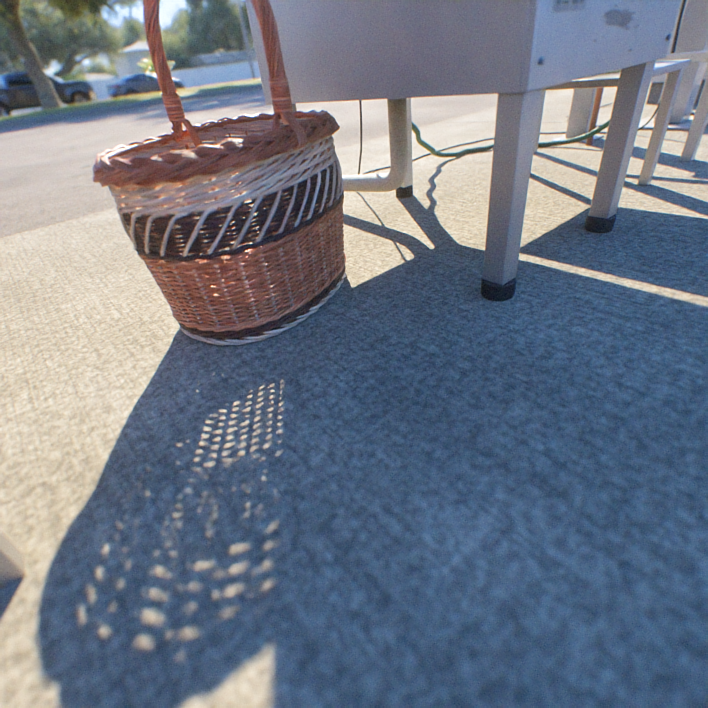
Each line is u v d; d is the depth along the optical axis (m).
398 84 0.633
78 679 0.304
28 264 1.134
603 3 0.528
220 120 0.755
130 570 0.370
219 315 0.620
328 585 0.339
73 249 1.202
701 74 1.562
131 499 0.434
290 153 0.571
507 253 0.633
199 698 0.287
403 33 0.588
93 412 0.563
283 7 0.746
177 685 0.294
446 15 0.531
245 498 0.419
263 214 0.563
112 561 0.379
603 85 0.793
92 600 0.351
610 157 0.793
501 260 0.644
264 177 0.545
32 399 0.605
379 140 2.207
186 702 0.286
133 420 0.540
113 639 0.324
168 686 0.294
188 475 0.452
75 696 0.296
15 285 1.009
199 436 0.501
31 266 1.117
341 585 0.338
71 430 0.537
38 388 0.627
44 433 0.538
